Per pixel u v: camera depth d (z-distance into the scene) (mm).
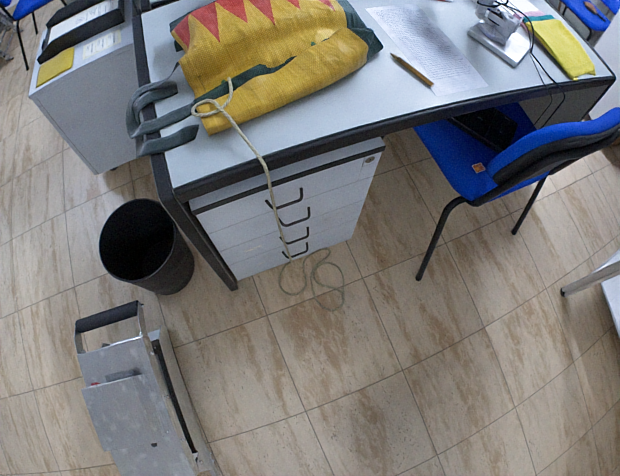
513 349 1231
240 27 628
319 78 644
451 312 1283
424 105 682
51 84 880
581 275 1334
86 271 1306
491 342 1243
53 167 1472
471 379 1196
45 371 1154
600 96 898
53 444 1048
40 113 1599
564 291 1287
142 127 652
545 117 1220
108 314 1008
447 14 807
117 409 827
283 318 1270
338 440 1126
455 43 762
